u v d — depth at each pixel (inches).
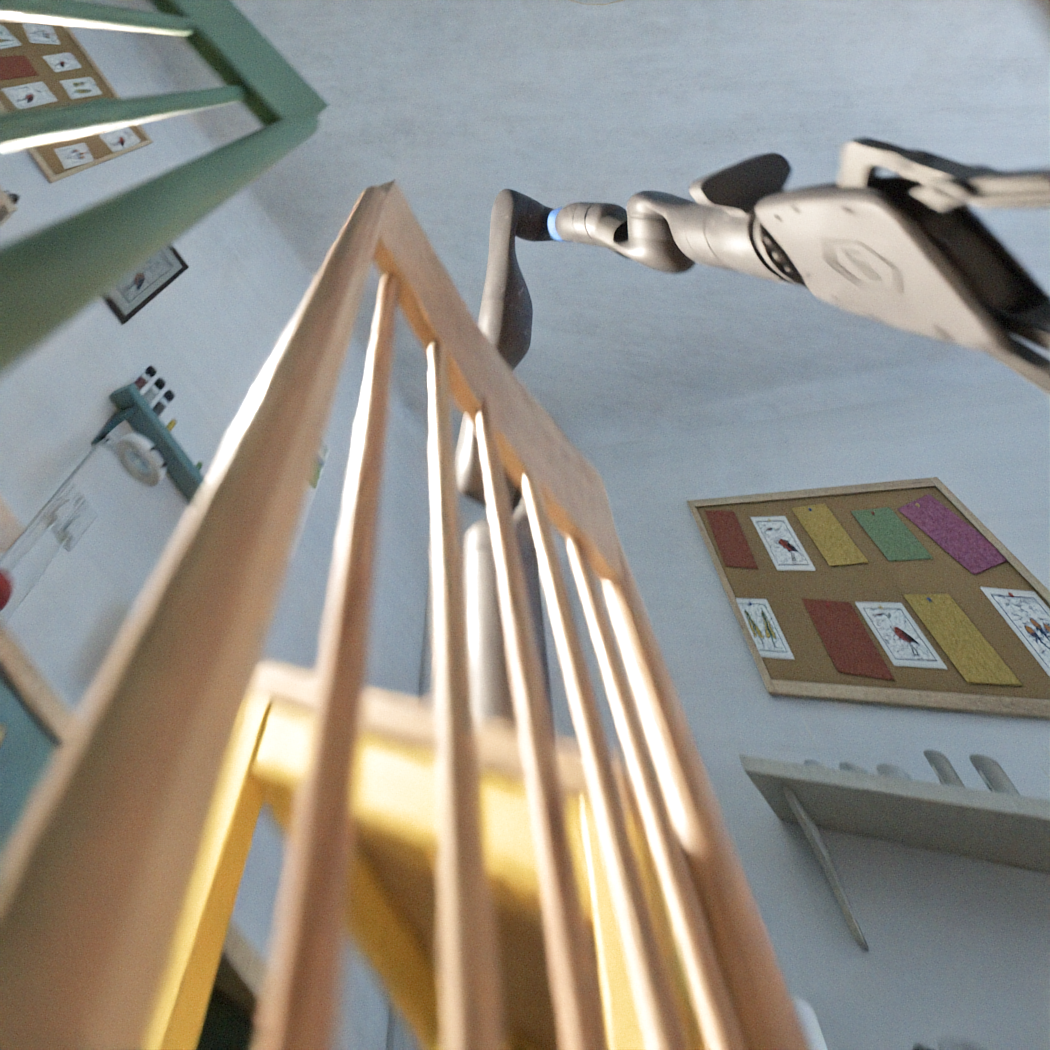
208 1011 29.58
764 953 6.64
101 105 6.35
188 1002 8.34
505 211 29.46
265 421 4.70
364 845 12.28
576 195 69.32
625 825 6.17
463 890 3.89
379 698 10.83
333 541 65.52
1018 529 44.36
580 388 78.89
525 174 71.30
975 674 39.12
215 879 9.40
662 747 8.66
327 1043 2.59
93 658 40.37
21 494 42.56
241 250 83.71
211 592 3.25
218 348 68.23
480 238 77.49
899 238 9.05
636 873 5.80
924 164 8.75
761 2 54.40
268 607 3.45
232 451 4.44
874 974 32.17
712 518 59.16
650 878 7.42
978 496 47.61
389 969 11.76
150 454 38.82
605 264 70.81
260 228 91.49
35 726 25.35
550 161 69.26
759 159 13.56
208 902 9.16
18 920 2.03
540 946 10.33
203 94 9.09
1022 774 34.80
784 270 13.63
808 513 54.02
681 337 69.79
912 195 8.94
